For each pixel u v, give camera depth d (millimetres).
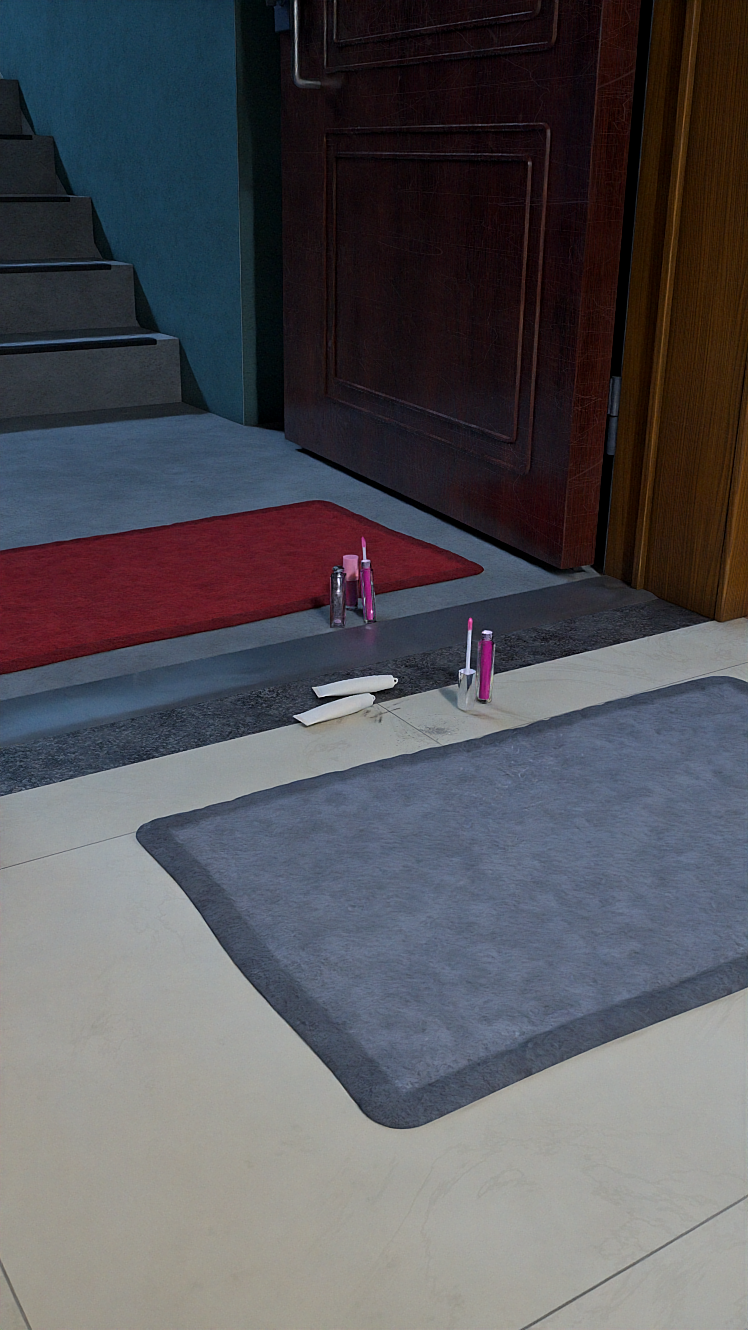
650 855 1103
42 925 997
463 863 1088
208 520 2090
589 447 1776
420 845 1112
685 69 1535
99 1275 686
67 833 1133
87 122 3282
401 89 1998
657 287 1660
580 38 1594
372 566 1862
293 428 2593
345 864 1077
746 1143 787
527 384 1826
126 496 2249
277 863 1080
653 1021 895
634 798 1204
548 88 1668
